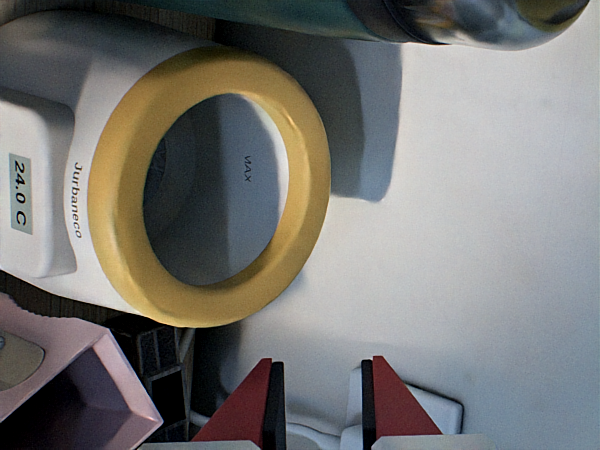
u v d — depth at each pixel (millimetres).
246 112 658
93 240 591
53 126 587
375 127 721
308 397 773
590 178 639
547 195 656
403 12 507
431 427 222
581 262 647
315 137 655
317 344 765
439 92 692
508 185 670
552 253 657
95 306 752
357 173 733
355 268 740
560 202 651
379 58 715
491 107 672
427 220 705
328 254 752
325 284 756
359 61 724
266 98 629
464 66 680
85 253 601
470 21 489
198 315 627
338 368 756
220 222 687
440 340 707
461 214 690
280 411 241
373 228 729
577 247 648
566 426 662
